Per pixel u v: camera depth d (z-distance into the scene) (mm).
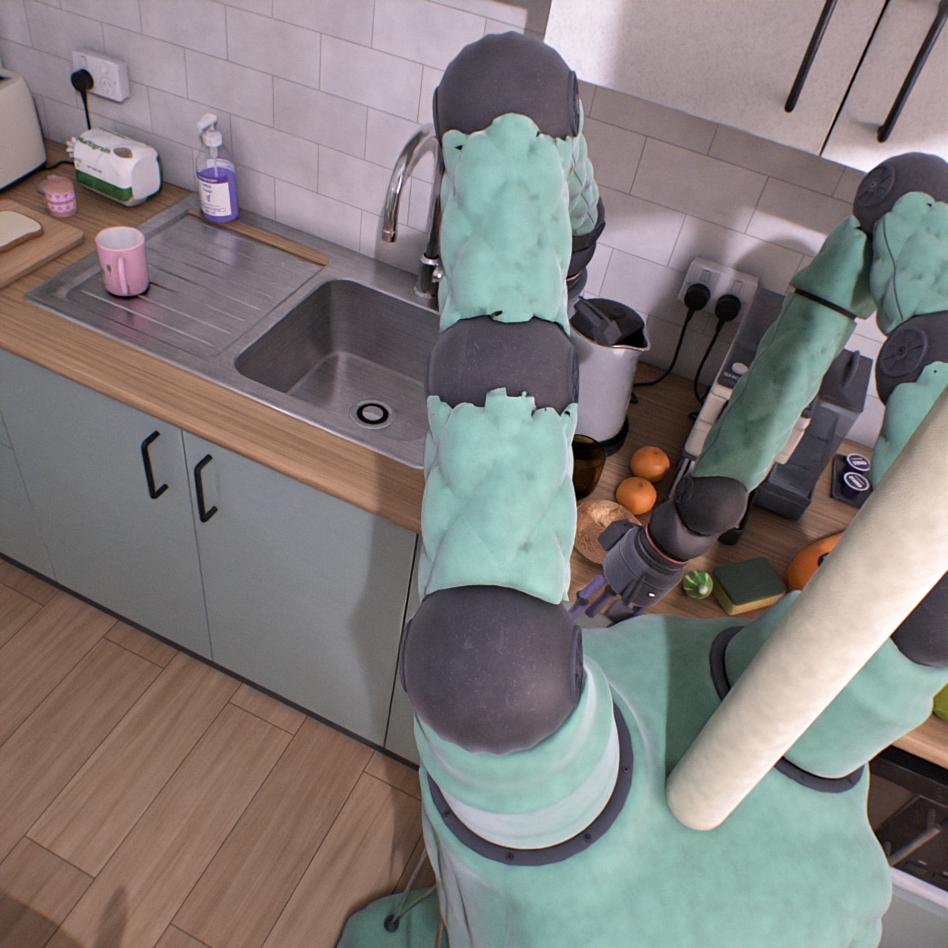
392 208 1307
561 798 549
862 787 702
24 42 1704
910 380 663
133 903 1603
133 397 1310
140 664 1965
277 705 1943
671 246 1412
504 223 525
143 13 1547
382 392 1664
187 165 1733
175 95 1635
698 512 885
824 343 821
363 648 1532
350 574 1398
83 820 1698
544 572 501
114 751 1810
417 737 591
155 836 1699
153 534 1588
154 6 1528
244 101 1579
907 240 718
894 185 741
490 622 487
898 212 735
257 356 1472
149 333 1426
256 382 1368
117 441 1438
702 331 1485
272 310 1515
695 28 907
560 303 552
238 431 1285
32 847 1644
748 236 1348
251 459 1279
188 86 1609
